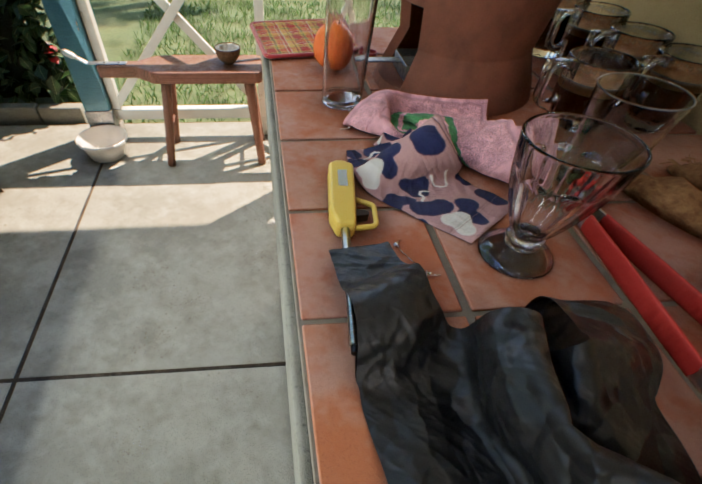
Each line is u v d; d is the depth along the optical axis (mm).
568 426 198
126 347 1256
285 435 1091
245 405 1143
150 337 1282
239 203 1731
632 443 243
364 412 275
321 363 300
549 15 502
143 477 1014
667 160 498
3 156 1914
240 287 1426
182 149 1993
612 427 241
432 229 406
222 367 1222
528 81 571
